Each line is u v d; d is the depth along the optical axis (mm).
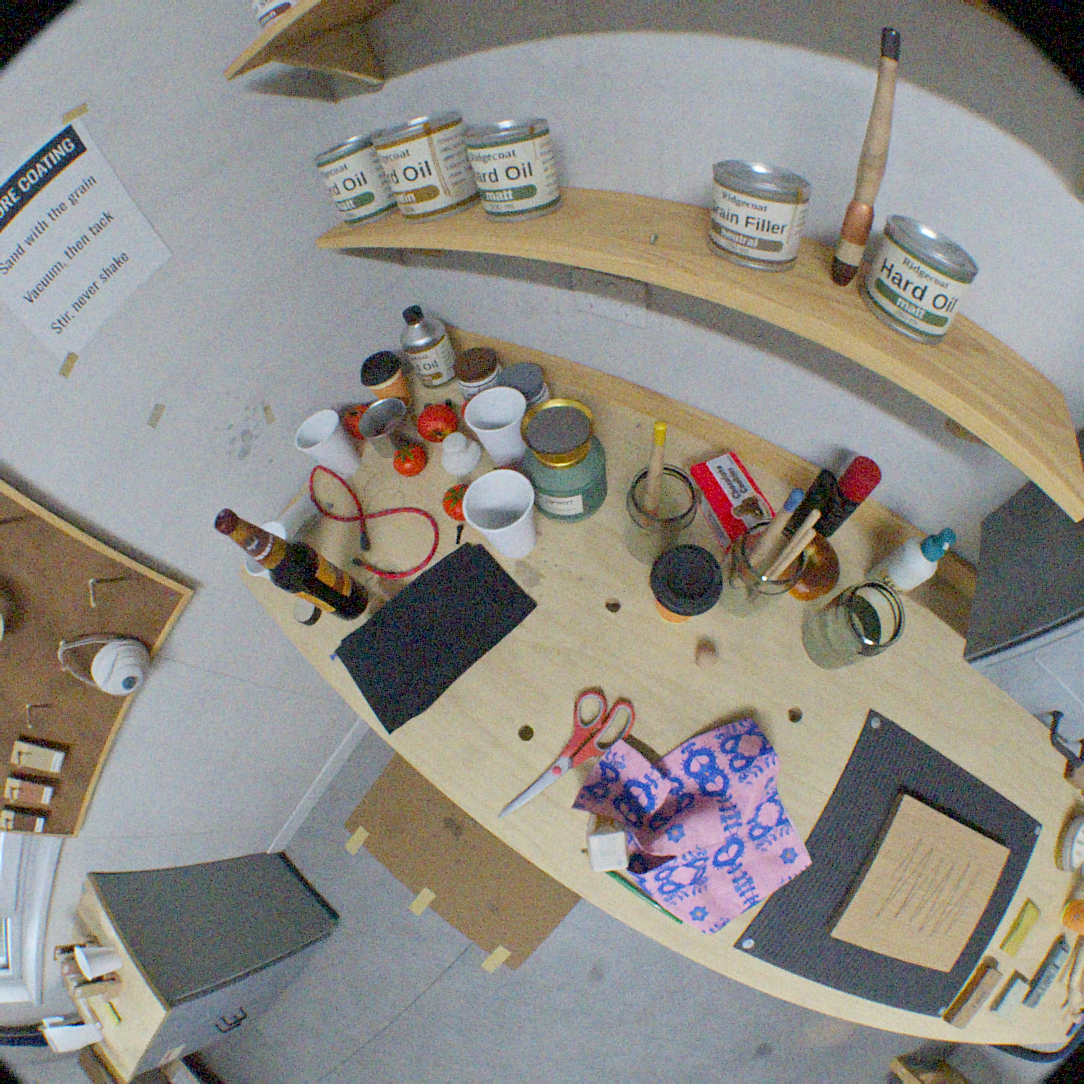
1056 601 177
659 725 473
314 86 303
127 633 520
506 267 559
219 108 234
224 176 320
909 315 192
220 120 250
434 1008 960
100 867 534
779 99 169
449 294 691
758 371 461
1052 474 144
